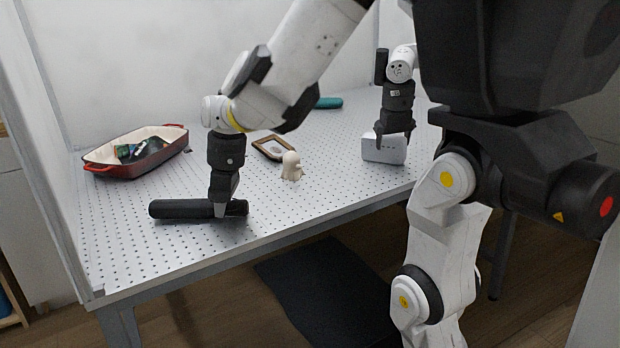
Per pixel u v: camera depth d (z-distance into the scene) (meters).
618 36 0.539
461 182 0.673
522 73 0.521
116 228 0.989
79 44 1.354
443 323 0.967
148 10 1.420
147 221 1.006
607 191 0.557
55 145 1.106
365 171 1.186
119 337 0.838
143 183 1.196
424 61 0.648
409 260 0.927
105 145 1.346
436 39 0.607
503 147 0.613
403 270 0.927
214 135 0.867
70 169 1.316
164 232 0.958
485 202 0.687
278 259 2.015
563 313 1.632
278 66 0.538
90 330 1.688
